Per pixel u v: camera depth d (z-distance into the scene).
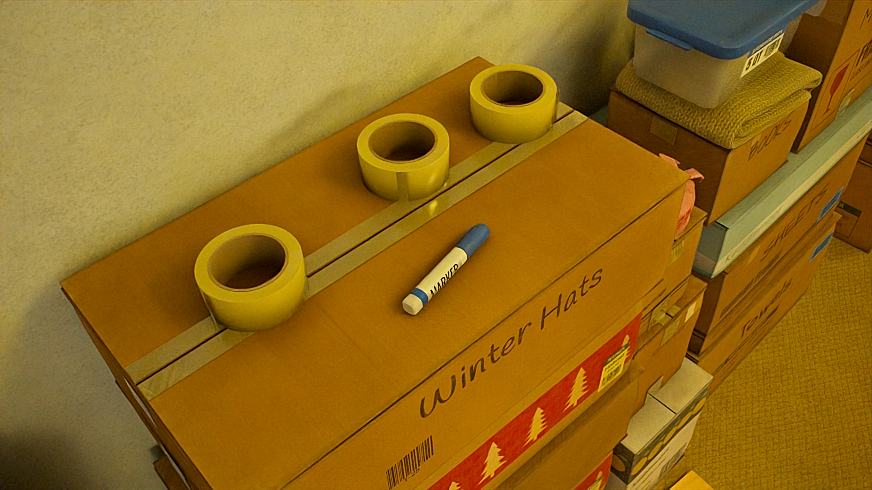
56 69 0.782
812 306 2.022
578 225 0.889
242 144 1.000
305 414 0.730
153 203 0.949
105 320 0.819
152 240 0.898
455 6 1.150
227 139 0.979
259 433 0.718
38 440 1.012
